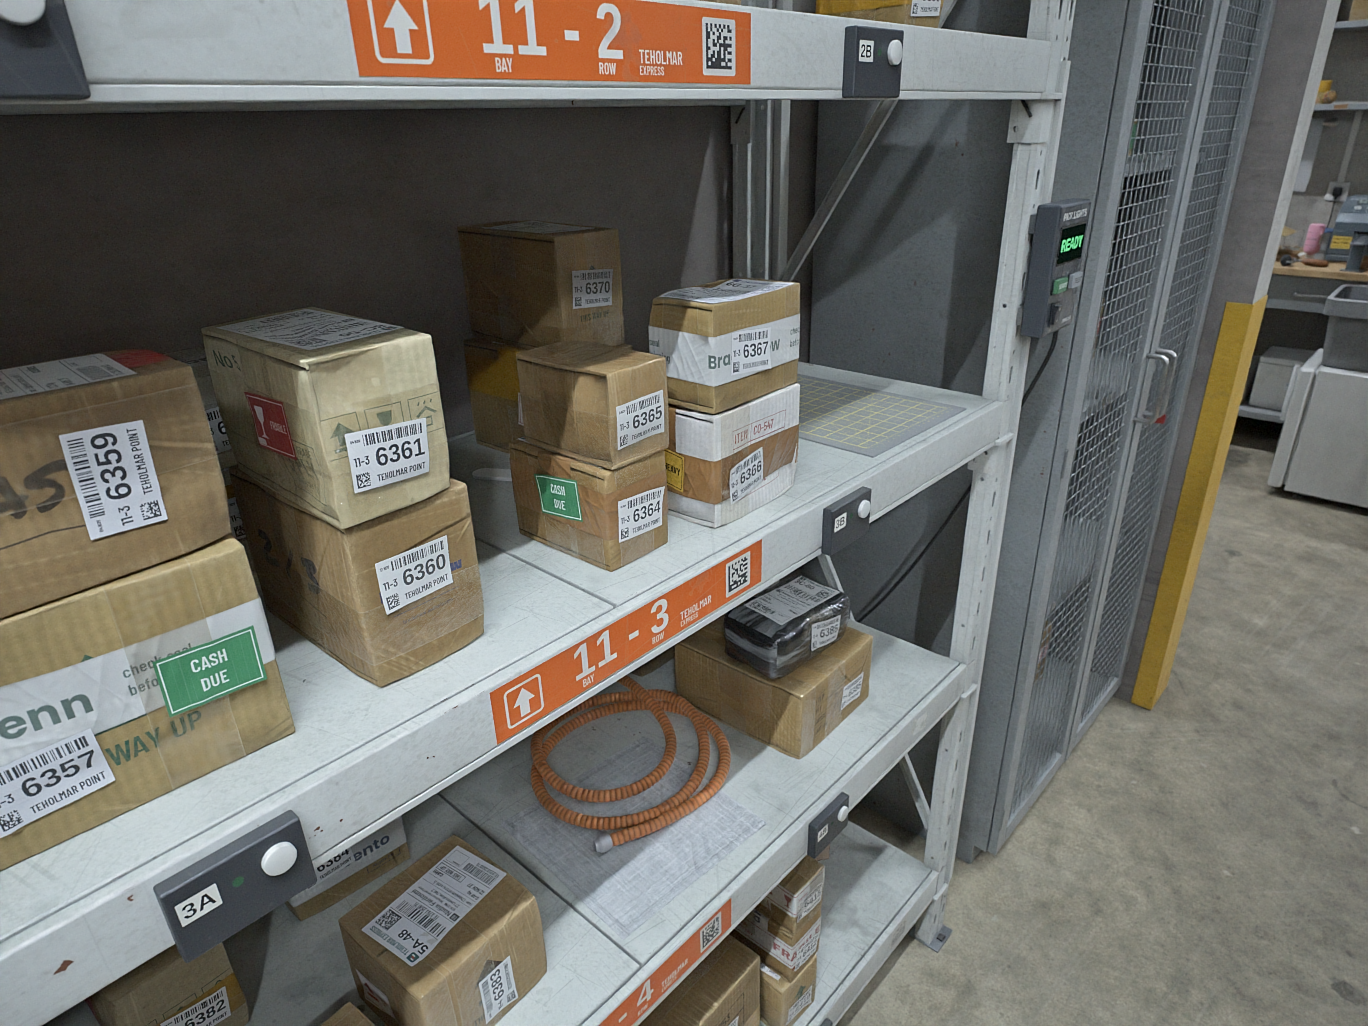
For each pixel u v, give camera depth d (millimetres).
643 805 1127
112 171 796
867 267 1549
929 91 851
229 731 547
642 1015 919
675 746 1214
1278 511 3437
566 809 1102
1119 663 2265
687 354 796
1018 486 1490
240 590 525
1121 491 1752
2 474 430
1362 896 1755
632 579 764
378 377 552
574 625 696
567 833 1085
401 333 575
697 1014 1152
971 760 1759
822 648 1223
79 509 459
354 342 557
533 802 1138
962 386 1500
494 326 1011
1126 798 2026
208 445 500
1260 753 2154
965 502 1571
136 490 476
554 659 666
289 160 908
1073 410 1387
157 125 812
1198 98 1437
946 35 842
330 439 537
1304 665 2487
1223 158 1687
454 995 793
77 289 800
